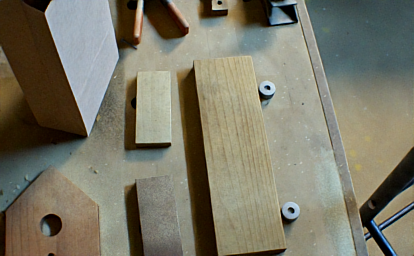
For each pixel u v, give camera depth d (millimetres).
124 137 735
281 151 736
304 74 799
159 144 725
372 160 1690
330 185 713
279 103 772
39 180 686
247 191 686
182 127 747
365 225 844
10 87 766
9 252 637
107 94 767
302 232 682
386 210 1610
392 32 1949
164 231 662
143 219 668
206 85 759
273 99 775
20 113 746
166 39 818
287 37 831
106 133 737
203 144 718
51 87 655
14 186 693
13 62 597
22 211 664
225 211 672
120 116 751
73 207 671
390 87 1828
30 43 571
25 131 733
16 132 731
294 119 761
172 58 801
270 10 849
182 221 683
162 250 651
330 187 712
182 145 734
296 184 714
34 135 731
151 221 668
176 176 712
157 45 812
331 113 769
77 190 682
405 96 1814
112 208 686
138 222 679
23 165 708
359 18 1972
